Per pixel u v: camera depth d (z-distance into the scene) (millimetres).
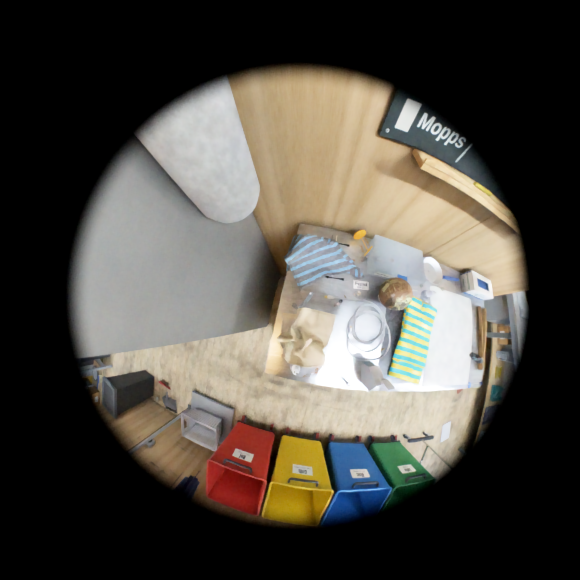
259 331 1317
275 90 123
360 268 501
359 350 433
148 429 739
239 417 1120
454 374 383
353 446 881
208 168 127
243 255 547
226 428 1029
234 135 114
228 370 1236
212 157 117
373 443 903
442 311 447
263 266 828
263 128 201
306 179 338
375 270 494
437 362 404
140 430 677
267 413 1132
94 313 93
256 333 1314
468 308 441
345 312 468
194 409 1028
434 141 130
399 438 981
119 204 98
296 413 1128
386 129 150
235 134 114
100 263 95
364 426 1058
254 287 755
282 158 279
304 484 504
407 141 155
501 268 315
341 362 429
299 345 448
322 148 236
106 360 1229
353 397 1144
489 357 1073
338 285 490
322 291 487
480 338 397
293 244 499
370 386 344
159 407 1075
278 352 447
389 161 217
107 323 112
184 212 220
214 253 363
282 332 458
